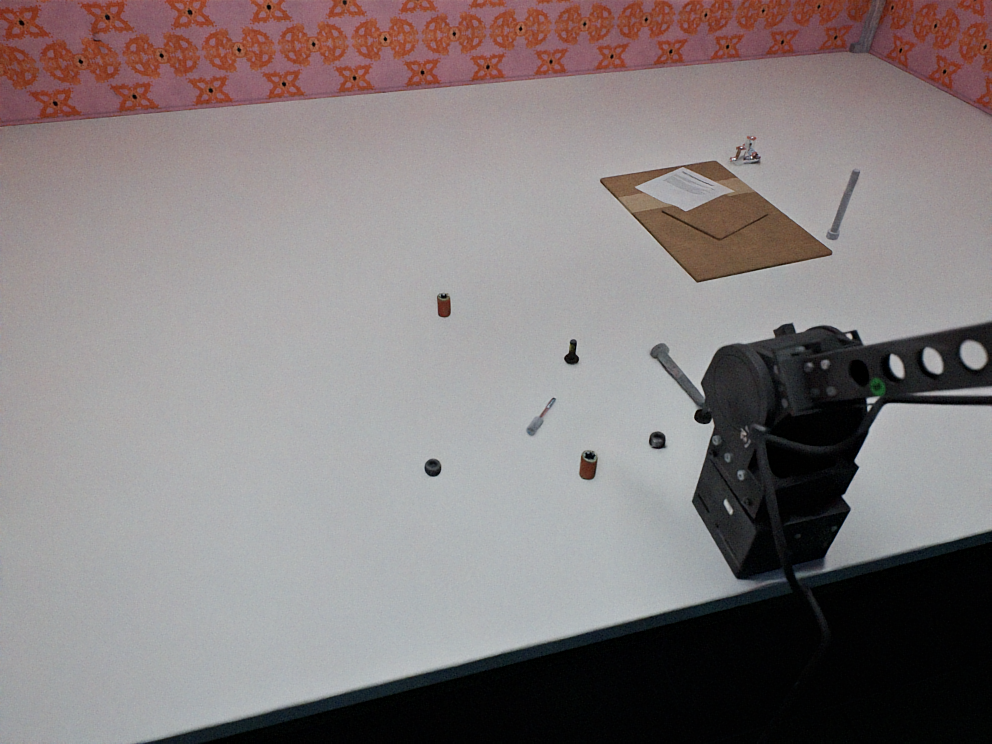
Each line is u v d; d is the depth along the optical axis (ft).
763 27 4.878
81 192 3.501
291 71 4.288
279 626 1.802
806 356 1.604
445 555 1.961
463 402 2.413
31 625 1.799
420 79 4.515
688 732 3.282
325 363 2.558
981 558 3.991
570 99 4.442
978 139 4.034
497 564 1.941
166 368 2.532
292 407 2.389
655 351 2.562
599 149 3.904
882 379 1.380
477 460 2.219
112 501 2.092
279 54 4.209
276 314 2.773
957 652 3.578
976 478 2.178
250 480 2.154
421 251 3.119
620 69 4.813
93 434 2.292
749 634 3.643
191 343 2.637
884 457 2.239
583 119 4.210
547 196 3.500
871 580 2.138
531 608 1.843
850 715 4.094
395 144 3.935
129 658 1.737
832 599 3.794
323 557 1.954
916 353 1.288
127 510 2.068
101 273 2.976
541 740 3.251
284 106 4.329
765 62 4.974
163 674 1.708
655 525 2.040
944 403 1.483
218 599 1.857
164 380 2.485
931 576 3.903
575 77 4.730
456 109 4.311
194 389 2.452
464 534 2.013
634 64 4.815
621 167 3.742
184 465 2.197
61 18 3.817
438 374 2.518
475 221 3.315
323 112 4.264
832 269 3.033
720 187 3.547
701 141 3.990
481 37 4.441
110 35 3.926
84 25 3.864
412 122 4.161
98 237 3.189
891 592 3.828
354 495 2.114
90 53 3.958
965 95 4.444
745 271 3.002
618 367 2.552
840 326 2.739
